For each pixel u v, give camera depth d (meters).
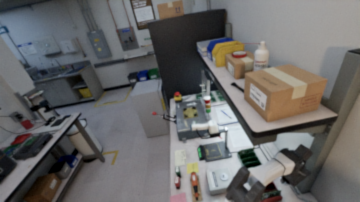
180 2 1.498
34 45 3.857
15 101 1.792
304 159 0.590
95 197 1.819
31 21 3.583
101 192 1.865
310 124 0.487
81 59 4.167
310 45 0.612
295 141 0.819
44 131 1.605
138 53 4.248
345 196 0.567
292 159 0.549
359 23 0.426
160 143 2.447
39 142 1.383
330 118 0.483
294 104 0.490
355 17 0.433
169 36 1.512
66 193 1.918
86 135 1.987
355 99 0.463
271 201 0.731
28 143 1.336
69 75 3.700
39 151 1.339
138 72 4.525
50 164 2.102
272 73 0.555
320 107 0.530
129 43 4.085
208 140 1.166
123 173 2.062
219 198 0.799
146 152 2.328
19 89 1.790
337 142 0.568
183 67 1.689
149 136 2.581
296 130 0.497
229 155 1.005
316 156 0.613
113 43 4.048
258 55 0.672
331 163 0.610
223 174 0.849
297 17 0.650
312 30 0.589
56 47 3.926
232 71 0.854
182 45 1.569
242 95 0.680
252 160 0.938
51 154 2.089
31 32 3.701
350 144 0.518
